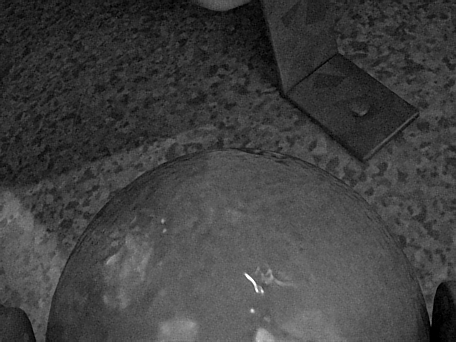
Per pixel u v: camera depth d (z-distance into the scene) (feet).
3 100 1.104
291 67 0.955
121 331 0.291
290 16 0.906
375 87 0.949
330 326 0.296
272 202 0.316
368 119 0.920
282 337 0.287
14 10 1.251
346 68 0.978
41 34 1.185
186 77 1.044
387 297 0.320
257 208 0.312
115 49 1.115
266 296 0.290
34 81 1.113
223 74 1.033
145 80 1.058
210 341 0.283
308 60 0.969
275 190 0.323
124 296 0.296
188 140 0.972
